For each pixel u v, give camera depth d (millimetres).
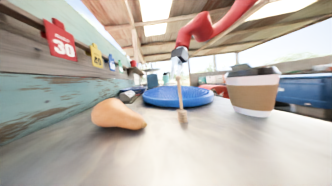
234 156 81
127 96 345
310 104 1246
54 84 205
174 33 2188
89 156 95
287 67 2653
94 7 1359
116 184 67
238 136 105
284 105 1650
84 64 298
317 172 70
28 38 174
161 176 69
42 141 133
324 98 1172
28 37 174
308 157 80
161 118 169
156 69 760
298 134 106
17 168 94
